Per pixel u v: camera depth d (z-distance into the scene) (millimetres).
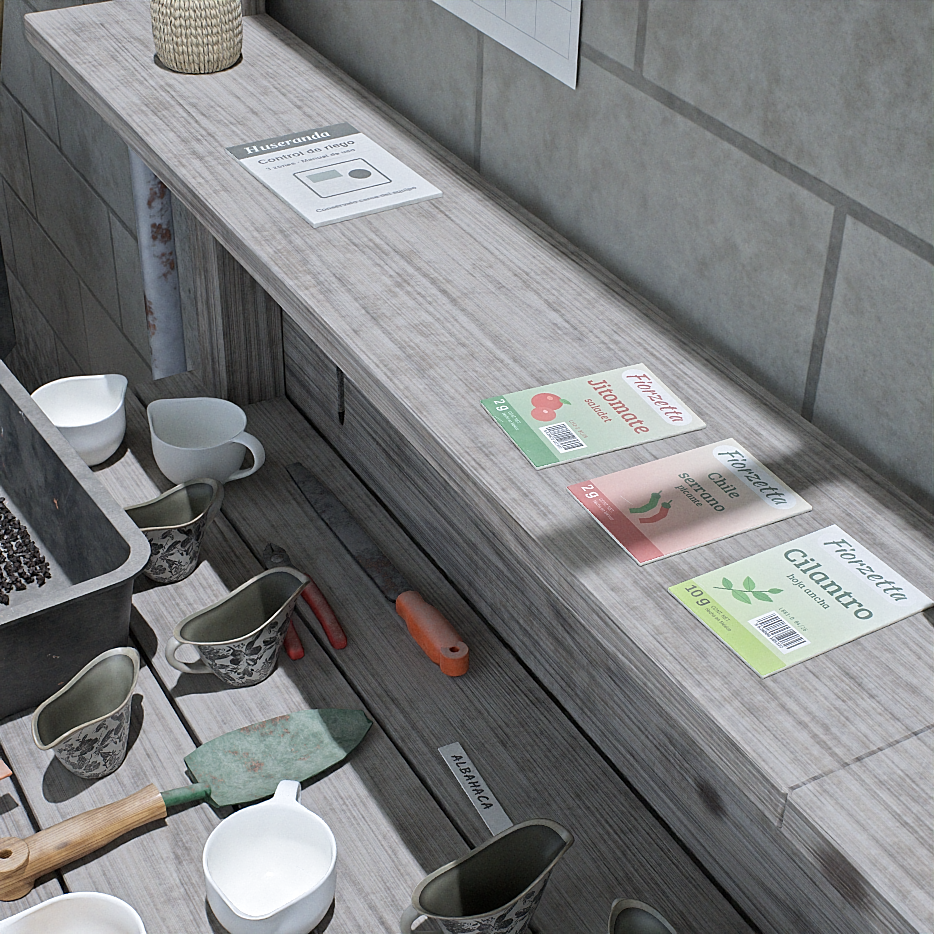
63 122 2316
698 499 873
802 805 695
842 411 948
